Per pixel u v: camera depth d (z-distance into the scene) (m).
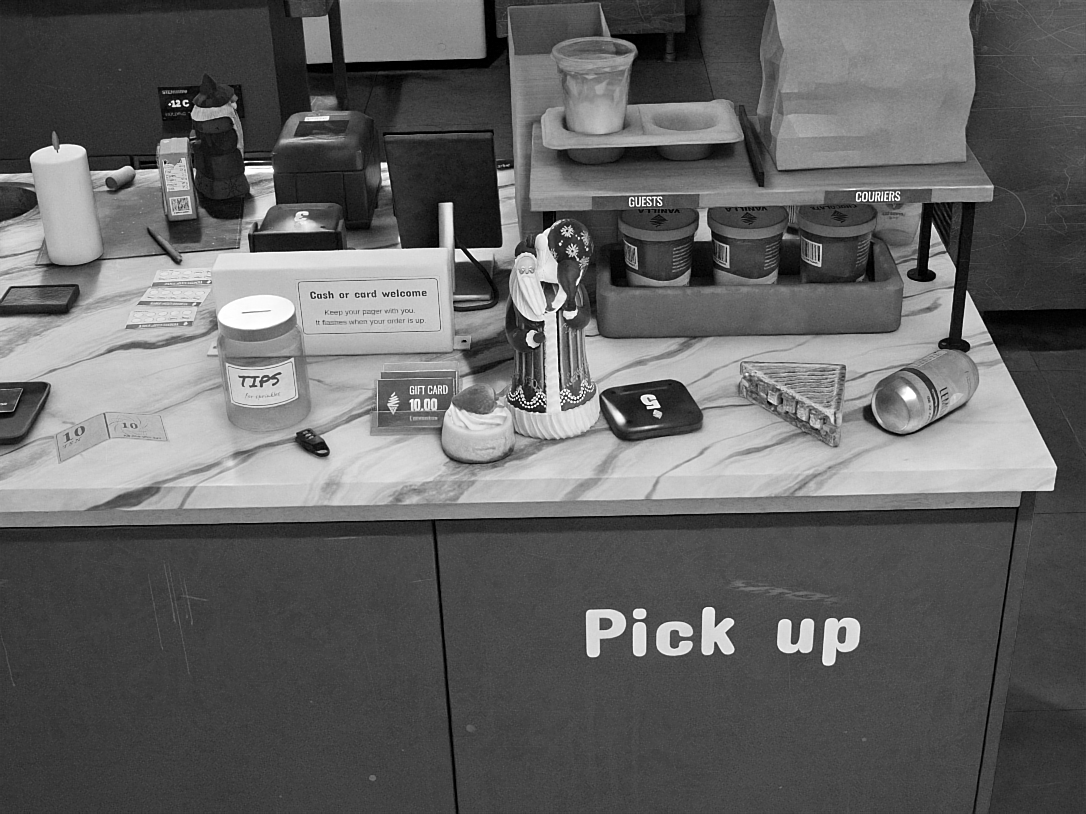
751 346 1.912
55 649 1.843
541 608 1.808
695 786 1.940
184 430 1.777
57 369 1.914
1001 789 2.523
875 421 1.750
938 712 1.880
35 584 1.797
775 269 1.944
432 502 1.684
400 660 1.847
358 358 1.915
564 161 1.869
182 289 2.099
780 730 1.895
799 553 1.768
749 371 1.780
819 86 1.769
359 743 1.910
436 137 1.945
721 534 1.756
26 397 1.847
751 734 1.898
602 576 1.785
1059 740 2.618
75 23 3.699
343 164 2.202
